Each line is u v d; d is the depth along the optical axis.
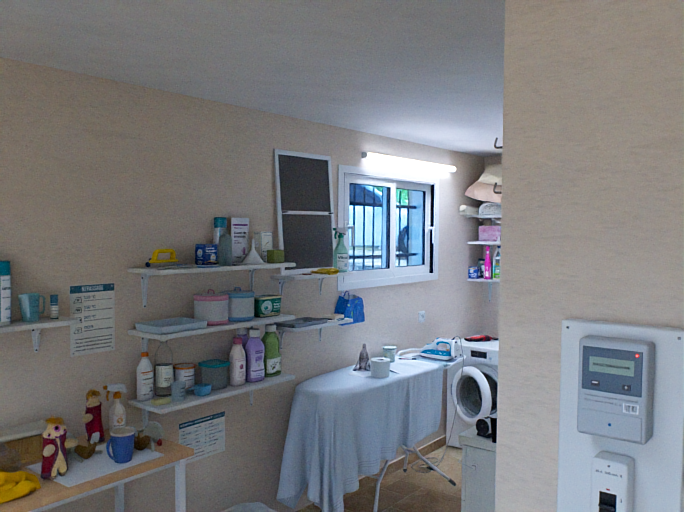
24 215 2.542
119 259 2.883
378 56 2.402
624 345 1.290
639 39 1.351
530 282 1.512
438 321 5.175
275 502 3.742
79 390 2.752
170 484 3.147
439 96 3.120
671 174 1.323
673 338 1.289
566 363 1.421
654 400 1.314
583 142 1.428
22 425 2.507
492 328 5.725
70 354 2.713
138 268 2.879
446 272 5.250
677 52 1.308
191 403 2.926
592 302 1.427
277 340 3.448
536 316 1.506
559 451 1.437
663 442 1.306
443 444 5.288
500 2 1.817
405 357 4.487
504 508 1.569
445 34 2.122
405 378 3.885
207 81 2.839
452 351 4.390
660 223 1.338
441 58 2.422
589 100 1.417
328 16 1.952
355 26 2.046
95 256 2.790
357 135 4.239
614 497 1.310
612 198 1.395
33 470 2.348
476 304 5.699
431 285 5.067
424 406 4.064
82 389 2.763
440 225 5.145
